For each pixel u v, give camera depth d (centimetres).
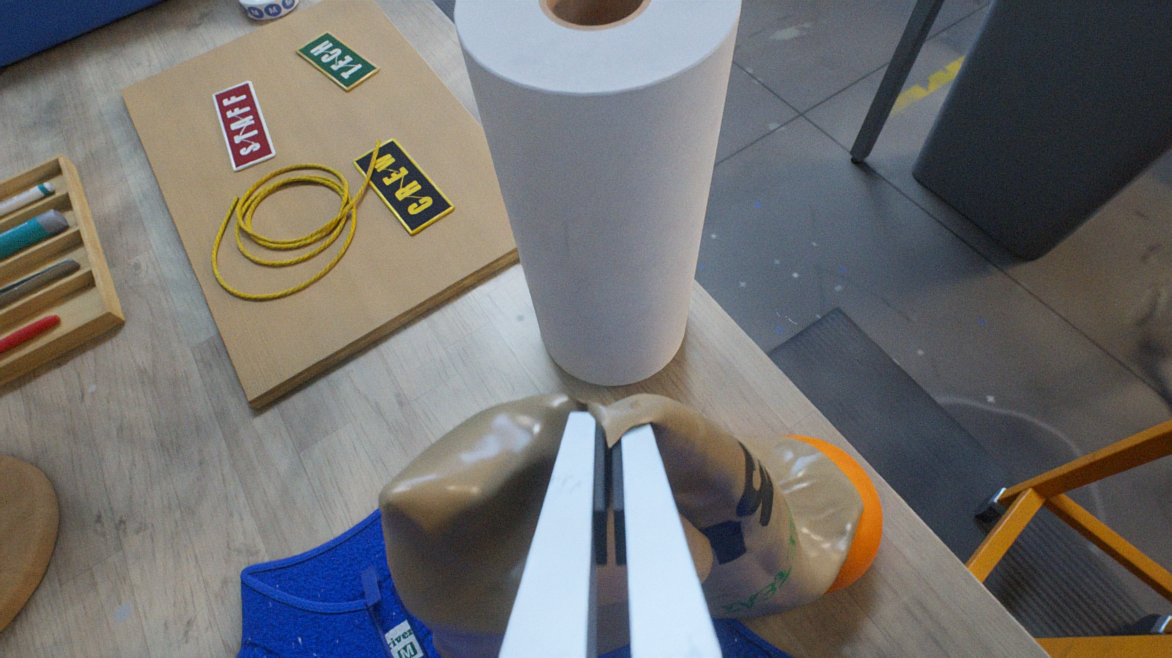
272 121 62.1
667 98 23.0
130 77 69.5
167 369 50.3
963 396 136.8
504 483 12.5
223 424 47.5
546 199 28.2
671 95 22.9
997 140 139.8
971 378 138.7
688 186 28.8
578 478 10.6
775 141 177.8
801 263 157.0
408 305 50.0
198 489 45.1
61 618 41.5
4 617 40.9
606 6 27.5
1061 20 115.0
